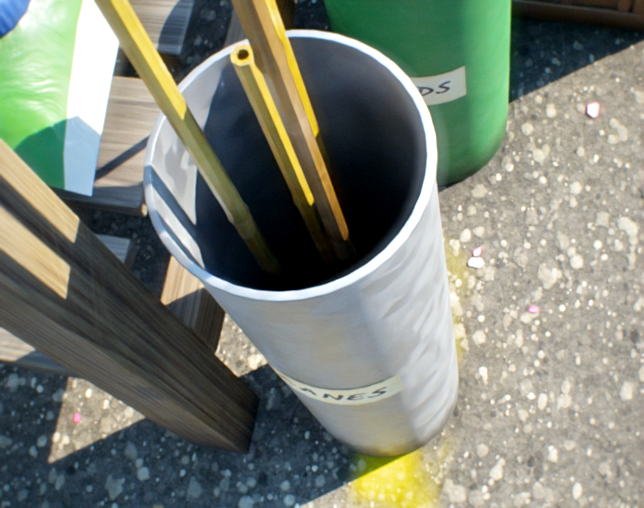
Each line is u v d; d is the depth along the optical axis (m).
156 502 0.802
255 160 0.523
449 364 0.664
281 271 0.512
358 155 0.539
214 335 0.675
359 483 0.788
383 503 0.781
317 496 0.789
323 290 0.396
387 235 0.646
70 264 0.450
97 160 0.655
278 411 0.813
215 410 0.700
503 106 0.800
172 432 0.756
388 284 0.427
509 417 0.789
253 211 0.562
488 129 0.796
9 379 0.850
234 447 0.770
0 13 0.532
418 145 0.462
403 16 0.613
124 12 0.290
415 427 0.710
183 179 0.465
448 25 0.628
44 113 0.604
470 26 0.640
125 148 0.655
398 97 0.440
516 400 0.792
